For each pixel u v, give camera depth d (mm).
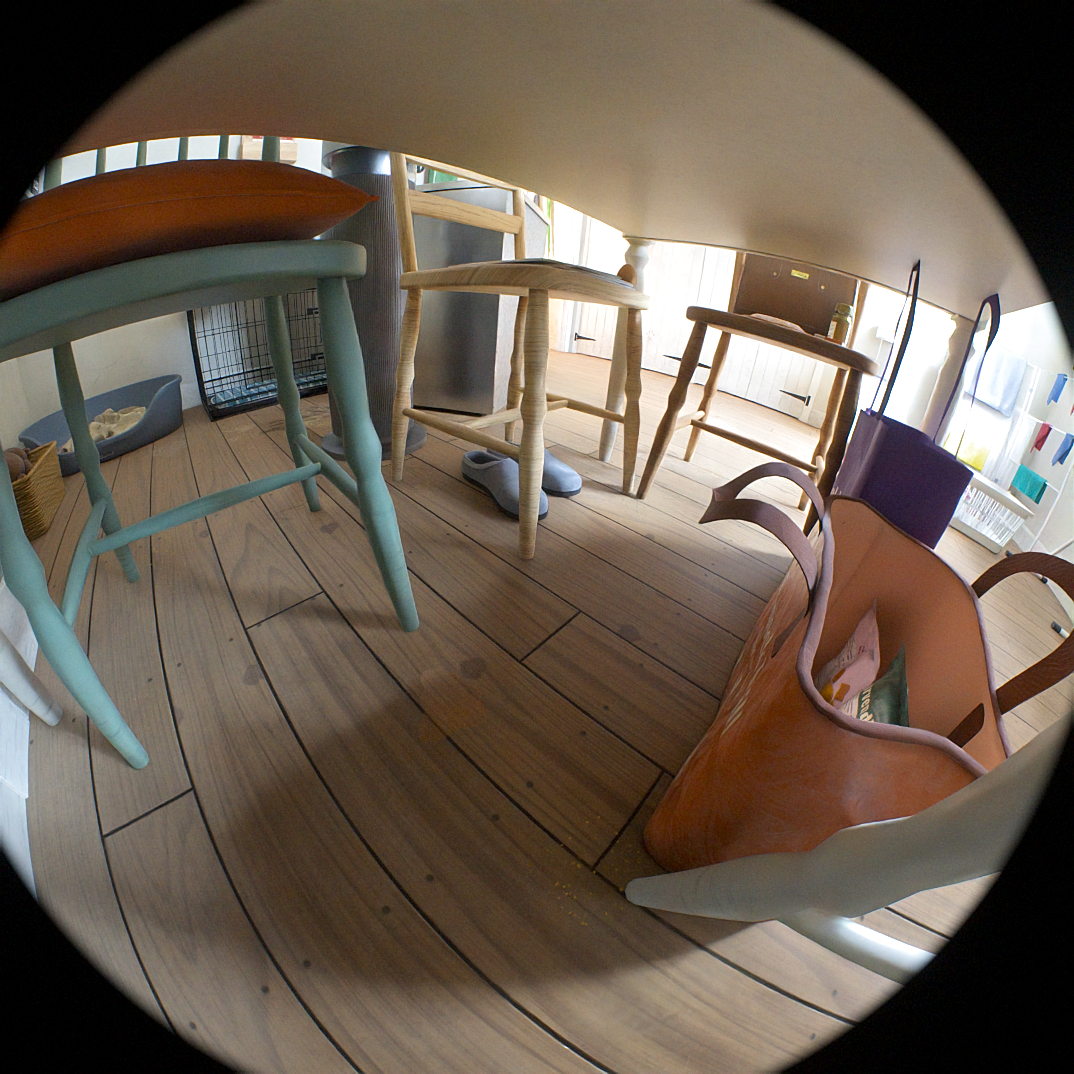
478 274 478
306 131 236
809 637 173
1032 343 770
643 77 153
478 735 382
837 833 96
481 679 445
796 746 148
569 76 169
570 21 104
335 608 517
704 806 210
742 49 90
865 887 66
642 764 359
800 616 225
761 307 685
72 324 145
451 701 415
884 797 118
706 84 140
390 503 406
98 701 223
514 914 233
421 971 185
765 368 2292
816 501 295
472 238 981
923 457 279
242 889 208
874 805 122
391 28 108
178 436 1111
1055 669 76
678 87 155
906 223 194
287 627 476
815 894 86
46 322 116
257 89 141
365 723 378
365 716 385
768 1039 105
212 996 117
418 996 167
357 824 286
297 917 202
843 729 127
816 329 621
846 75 68
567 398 905
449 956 199
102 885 149
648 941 208
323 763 331
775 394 2307
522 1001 170
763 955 176
